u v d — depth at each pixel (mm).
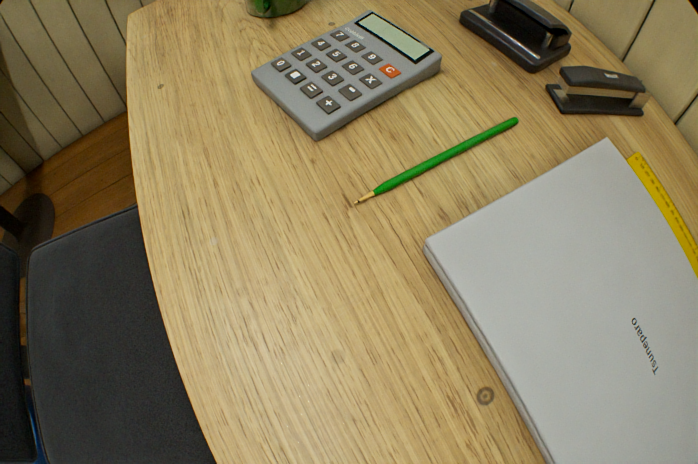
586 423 186
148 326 505
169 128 314
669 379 190
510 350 211
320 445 210
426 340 237
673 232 241
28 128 1048
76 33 879
